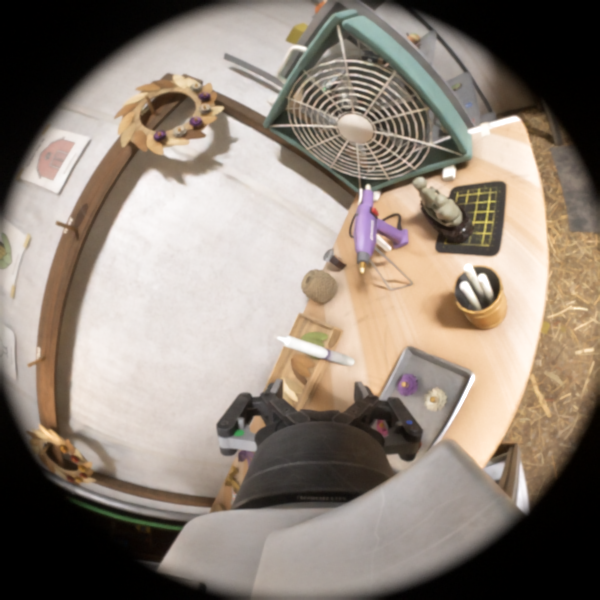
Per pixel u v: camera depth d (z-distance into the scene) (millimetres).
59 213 331
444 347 265
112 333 471
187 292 572
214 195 566
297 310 744
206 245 582
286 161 640
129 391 505
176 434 584
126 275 479
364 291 476
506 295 205
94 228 408
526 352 157
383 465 63
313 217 711
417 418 246
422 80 198
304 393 454
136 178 444
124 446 484
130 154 365
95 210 353
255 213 632
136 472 508
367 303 452
